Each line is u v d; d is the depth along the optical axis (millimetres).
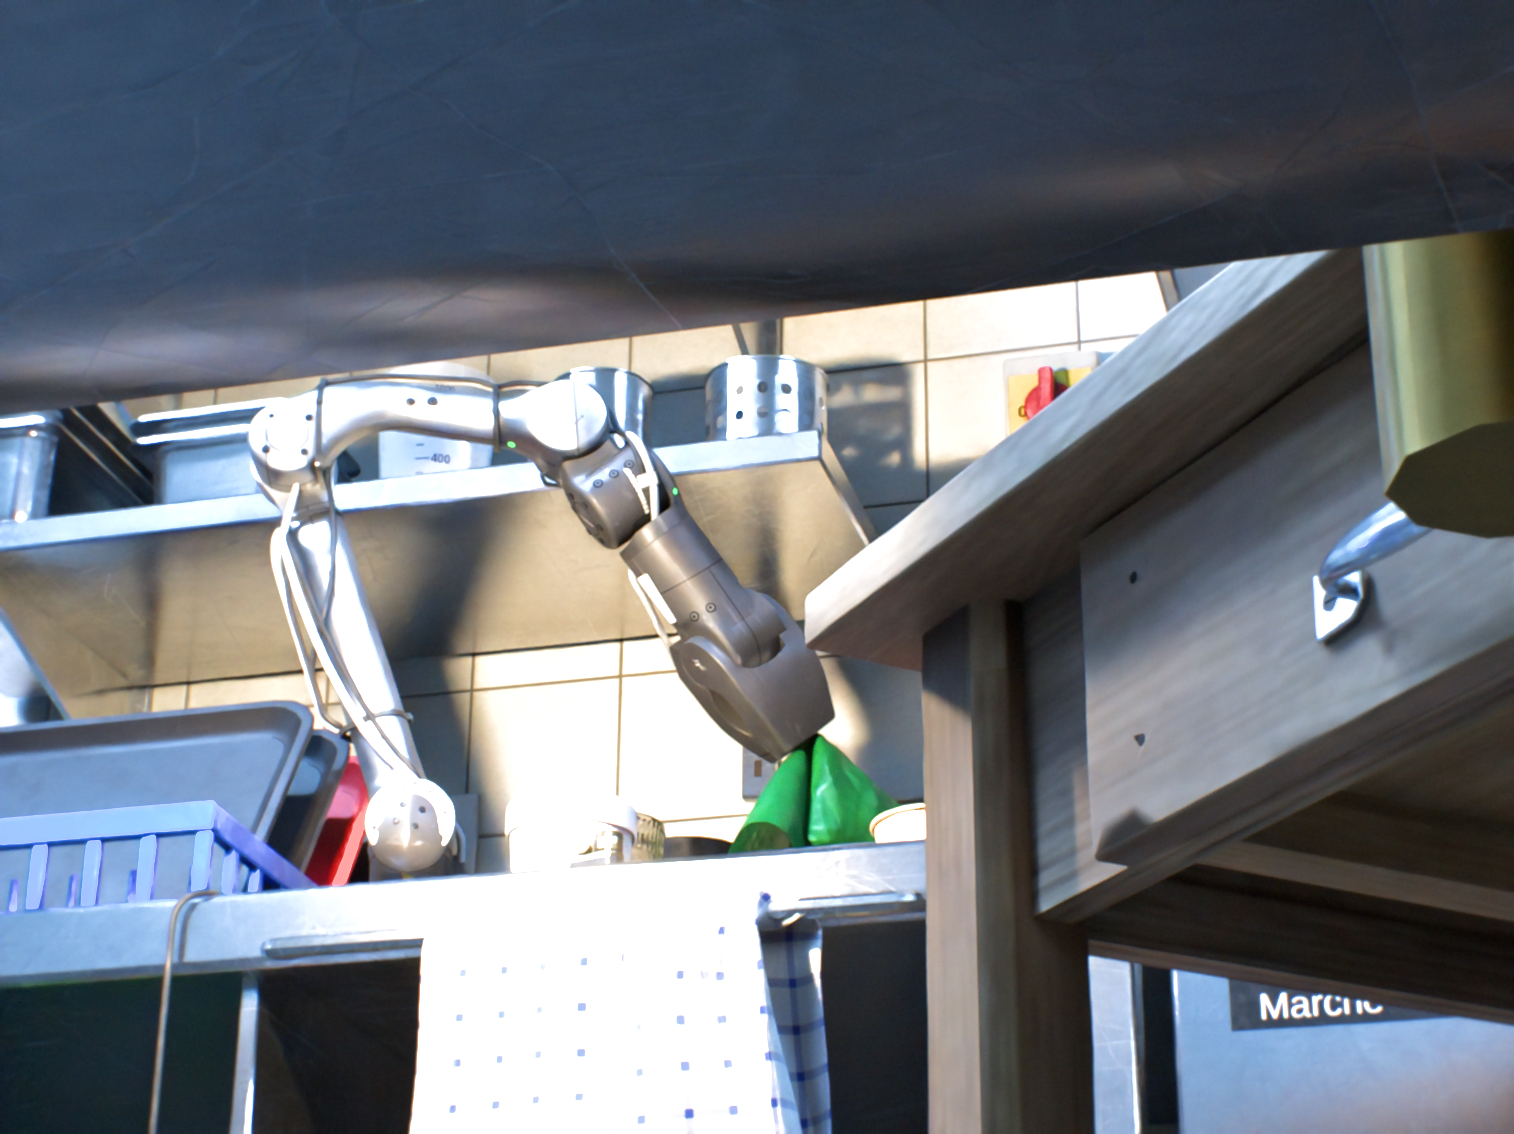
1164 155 179
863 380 2878
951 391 2847
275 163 180
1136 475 1168
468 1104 1903
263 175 182
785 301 195
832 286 193
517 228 187
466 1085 1909
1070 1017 1211
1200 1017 1777
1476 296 270
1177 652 1130
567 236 188
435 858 2213
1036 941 1218
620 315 197
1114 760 1156
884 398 2864
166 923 2090
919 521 1250
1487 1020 1353
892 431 2846
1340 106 174
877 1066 2340
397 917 2045
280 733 2463
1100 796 1160
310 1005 2166
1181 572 1139
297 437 2370
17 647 2842
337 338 200
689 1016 1870
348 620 2324
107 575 2688
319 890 2071
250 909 2077
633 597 2722
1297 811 1152
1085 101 174
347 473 2838
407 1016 2223
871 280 193
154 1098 2024
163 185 183
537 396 2400
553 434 2384
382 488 2563
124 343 201
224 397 3069
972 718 1259
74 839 2194
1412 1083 1728
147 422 2745
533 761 2803
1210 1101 1755
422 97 174
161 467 2730
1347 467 1054
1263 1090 1749
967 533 1218
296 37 168
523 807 2169
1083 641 1227
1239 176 181
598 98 174
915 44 168
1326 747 1043
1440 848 1178
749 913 1900
